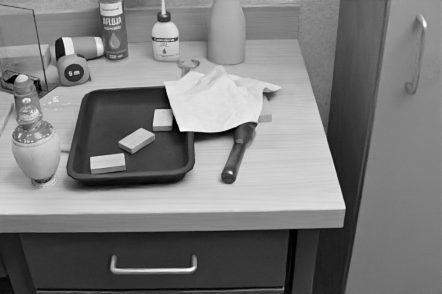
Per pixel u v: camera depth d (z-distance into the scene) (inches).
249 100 46.64
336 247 61.12
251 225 38.70
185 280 42.40
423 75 43.84
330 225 38.76
